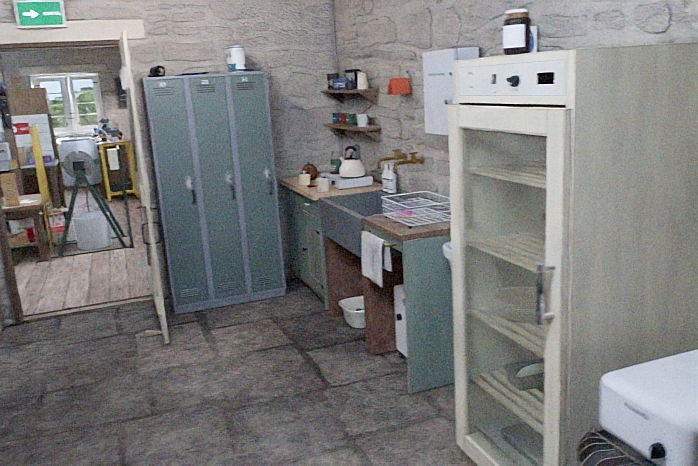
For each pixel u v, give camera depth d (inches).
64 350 172.44
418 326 133.83
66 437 128.13
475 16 131.84
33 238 270.21
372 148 195.19
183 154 185.24
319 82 213.92
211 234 192.76
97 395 145.30
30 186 354.65
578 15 104.02
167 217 187.19
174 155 184.41
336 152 220.54
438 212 133.38
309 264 199.98
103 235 285.03
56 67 471.33
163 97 180.22
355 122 198.00
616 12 96.08
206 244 192.83
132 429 129.64
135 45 191.69
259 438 123.29
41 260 268.34
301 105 213.27
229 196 192.40
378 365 151.32
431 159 159.39
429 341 135.54
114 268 250.54
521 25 93.17
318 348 163.42
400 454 115.08
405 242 128.78
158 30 192.88
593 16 100.92
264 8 202.78
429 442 118.24
